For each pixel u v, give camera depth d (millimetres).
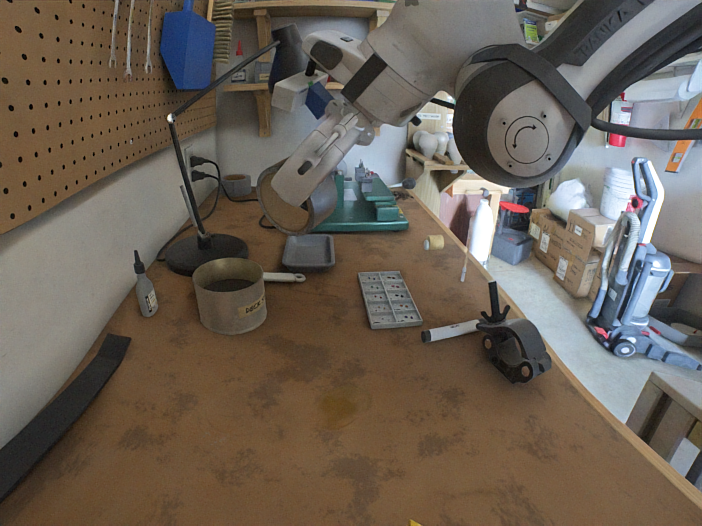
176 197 799
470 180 1568
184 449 252
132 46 482
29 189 263
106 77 414
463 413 299
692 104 1490
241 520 196
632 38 159
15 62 235
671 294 1536
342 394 348
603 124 173
